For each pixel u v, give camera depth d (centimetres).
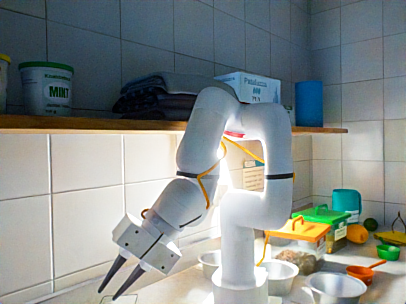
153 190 98.9
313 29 181.4
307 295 87.6
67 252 79.1
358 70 166.4
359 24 165.5
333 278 87.6
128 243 59.1
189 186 62.1
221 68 123.3
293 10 166.7
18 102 71.1
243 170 133.4
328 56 176.3
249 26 137.2
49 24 76.0
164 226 60.2
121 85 90.5
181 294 89.5
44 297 74.0
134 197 93.7
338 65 173.0
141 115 80.6
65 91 60.6
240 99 103.6
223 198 77.4
